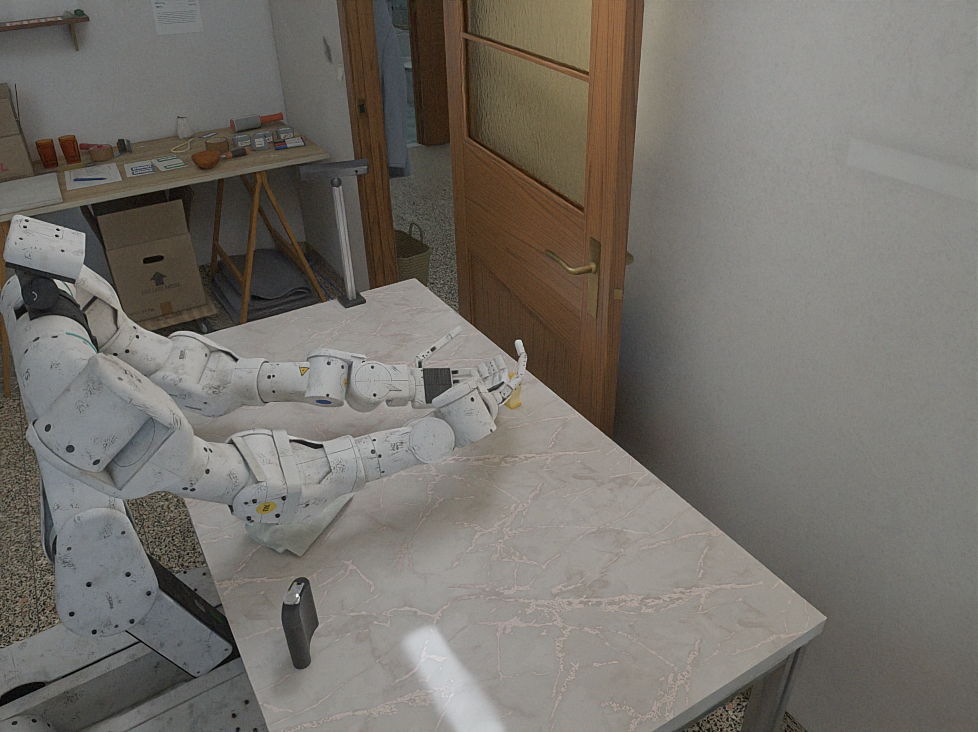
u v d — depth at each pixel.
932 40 0.999
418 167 5.522
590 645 1.075
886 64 1.066
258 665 1.060
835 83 1.146
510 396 1.425
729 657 1.050
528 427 1.526
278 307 3.585
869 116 1.114
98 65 3.293
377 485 1.387
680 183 1.509
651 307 1.706
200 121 3.622
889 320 1.186
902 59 1.043
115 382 0.915
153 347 1.382
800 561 1.519
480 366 1.502
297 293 3.654
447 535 1.273
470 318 2.373
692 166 1.466
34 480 2.584
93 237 3.608
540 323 1.882
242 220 3.950
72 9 3.147
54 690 1.447
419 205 4.827
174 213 3.124
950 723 1.296
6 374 3.000
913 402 1.189
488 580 1.186
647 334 1.748
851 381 1.284
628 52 1.261
